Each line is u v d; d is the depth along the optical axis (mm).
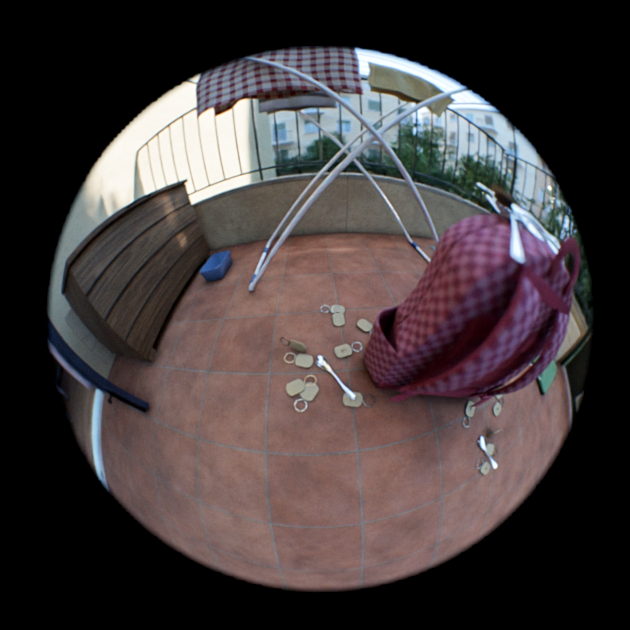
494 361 108
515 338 85
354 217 841
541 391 192
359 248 785
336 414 338
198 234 686
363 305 540
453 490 157
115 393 171
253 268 715
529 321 71
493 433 200
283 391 376
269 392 375
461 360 174
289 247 820
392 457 261
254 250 835
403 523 133
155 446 225
